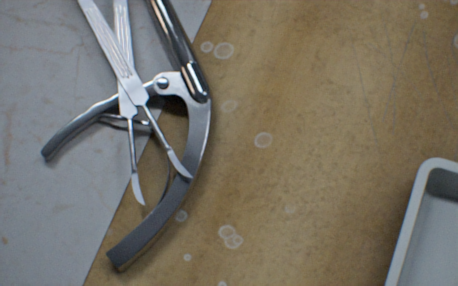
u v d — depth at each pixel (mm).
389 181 528
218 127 546
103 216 525
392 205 522
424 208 518
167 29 553
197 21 574
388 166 532
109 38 552
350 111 547
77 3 583
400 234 490
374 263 509
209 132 530
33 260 516
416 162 532
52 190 533
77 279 511
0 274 513
